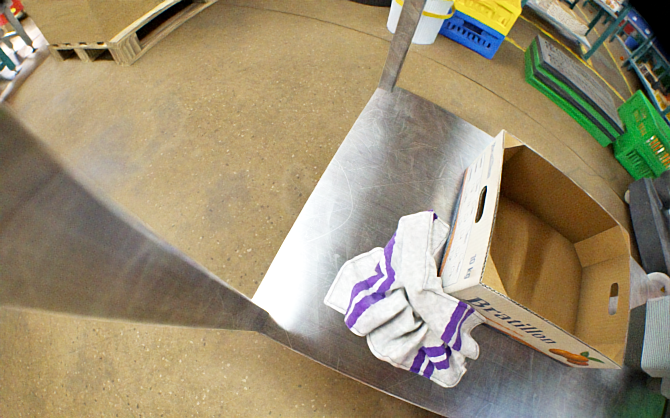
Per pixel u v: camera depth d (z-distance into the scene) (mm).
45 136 723
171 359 592
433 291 381
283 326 430
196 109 754
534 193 450
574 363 388
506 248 478
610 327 350
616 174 861
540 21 1257
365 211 481
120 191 679
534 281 467
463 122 552
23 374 533
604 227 390
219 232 666
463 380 424
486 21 753
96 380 561
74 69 821
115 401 555
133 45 752
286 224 680
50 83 803
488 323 419
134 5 644
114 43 680
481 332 444
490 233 322
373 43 879
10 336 553
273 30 873
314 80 801
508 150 375
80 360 568
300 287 445
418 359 425
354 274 433
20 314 574
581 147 861
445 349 430
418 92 820
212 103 761
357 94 795
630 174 880
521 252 479
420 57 878
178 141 723
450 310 381
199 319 161
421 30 833
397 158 511
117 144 716
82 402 542
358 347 429
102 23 586
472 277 326
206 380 587
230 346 609
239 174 705
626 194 804
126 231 71
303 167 718
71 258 53
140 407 558
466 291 343
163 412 561
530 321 324
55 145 713
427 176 507
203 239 660
